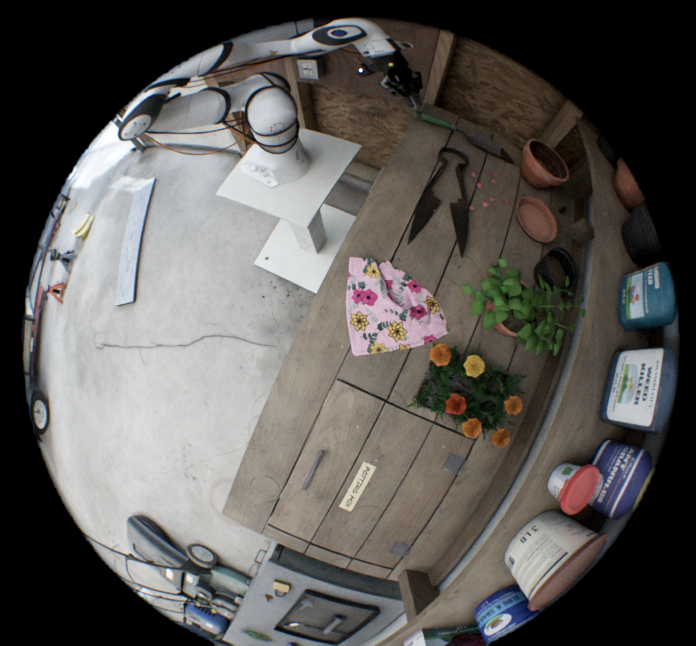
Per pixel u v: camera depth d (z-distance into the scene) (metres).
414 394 0.684
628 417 0.220
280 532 0.669
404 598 0.540
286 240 1.585
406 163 0.710
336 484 0.676
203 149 1.639
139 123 0.285
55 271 1.622
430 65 0.543
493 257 0.697
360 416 0.683
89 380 1.570
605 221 0.306
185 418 1.557
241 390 1.563
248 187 0.852
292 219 0.845
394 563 0.663
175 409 1.560
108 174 1.658
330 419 0.683
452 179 0.708
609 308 0.299
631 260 0.303
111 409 1.560
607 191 0.309
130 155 1.661
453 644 0.208
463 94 0.693
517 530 0.287
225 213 1.610
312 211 0.846
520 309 0.505
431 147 0.713
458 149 0.713
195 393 1.564
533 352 0.686
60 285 1.515
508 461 0.646
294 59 0.659
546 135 0.607
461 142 0.714
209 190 1.620
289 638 0.603
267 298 1.584
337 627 0.605
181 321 1.582
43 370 1.577
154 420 1.557
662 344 0.246
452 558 0.605
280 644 0.599
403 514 0.671
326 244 1.582
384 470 0.677
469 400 0.626
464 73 0.570
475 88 0.627
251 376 1.566
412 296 0.692
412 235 0.698
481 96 0.655
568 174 0.579
